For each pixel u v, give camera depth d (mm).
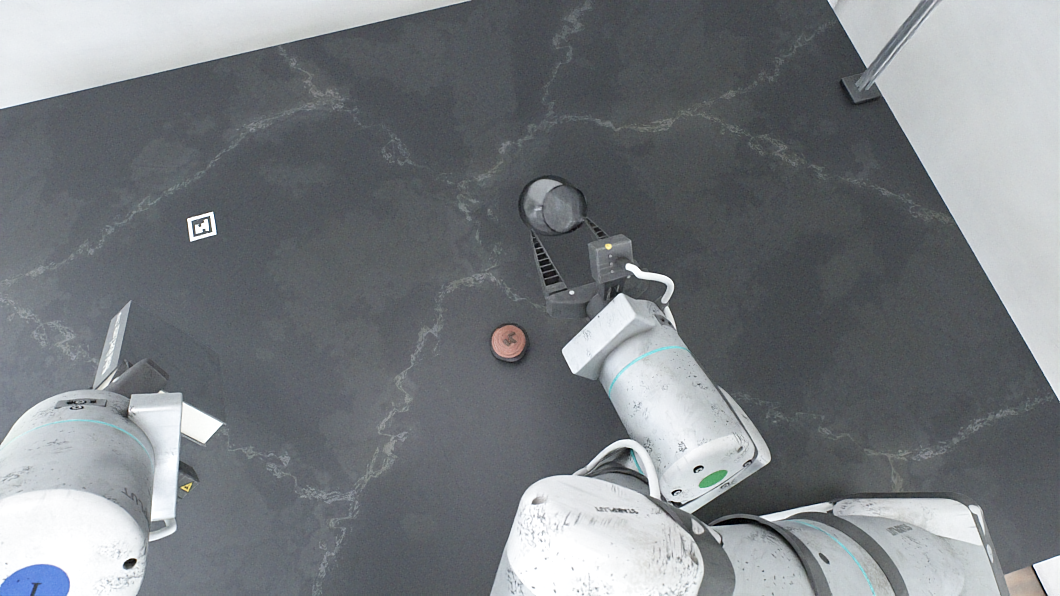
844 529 423
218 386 779
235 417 988
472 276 1068
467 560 916
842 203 1113
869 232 1093
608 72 1212
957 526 494
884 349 1021
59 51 1246
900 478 952
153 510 466
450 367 1014
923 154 1598
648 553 276
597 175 1134
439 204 1116
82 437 387
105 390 523
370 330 1036
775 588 328
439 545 923
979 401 992
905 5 1534
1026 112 1290
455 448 970
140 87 1205
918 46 1526
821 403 992
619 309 609
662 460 543
